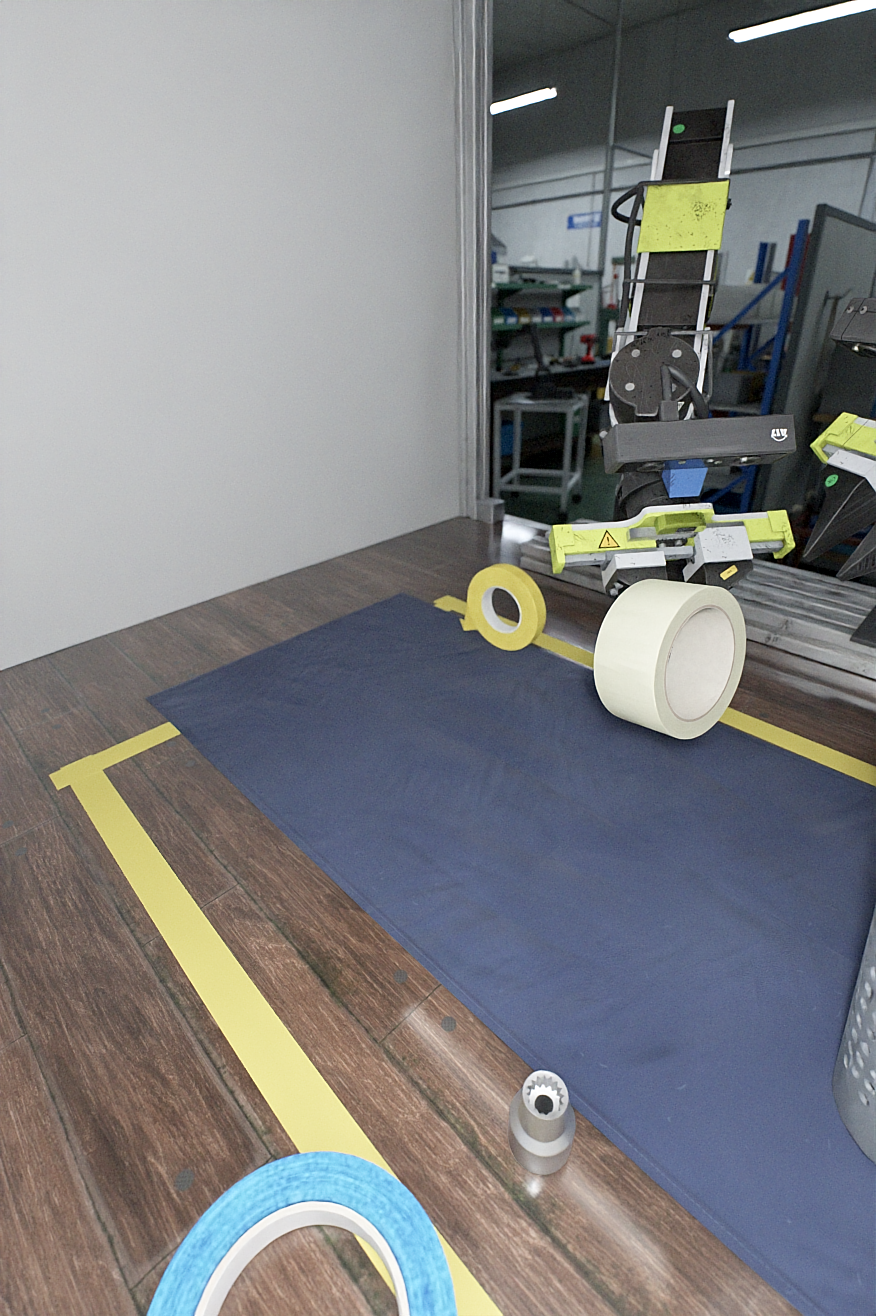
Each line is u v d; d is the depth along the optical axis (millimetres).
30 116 536
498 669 650
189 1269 226
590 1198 258
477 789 489
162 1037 324
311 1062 312
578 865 419
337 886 410
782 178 5538
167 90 603
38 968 360
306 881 414
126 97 581
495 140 7337
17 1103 295
